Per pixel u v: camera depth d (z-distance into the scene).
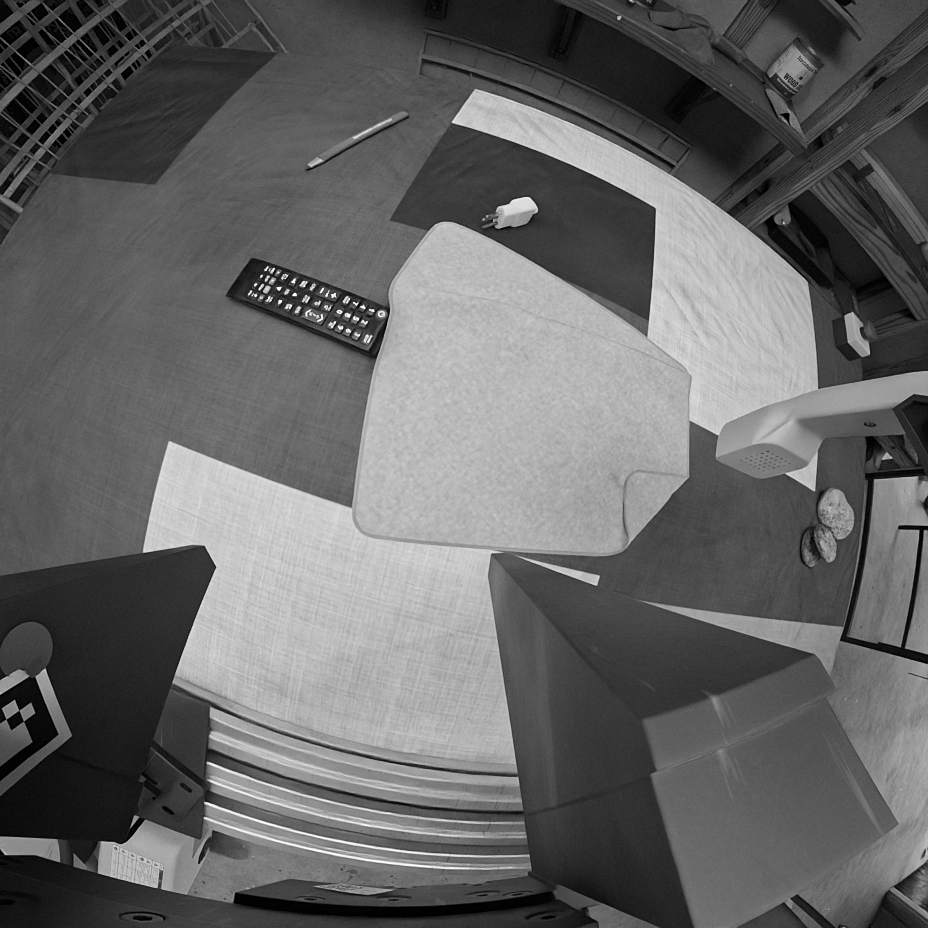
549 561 0.361
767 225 0.951
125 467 0.283
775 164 0.798
